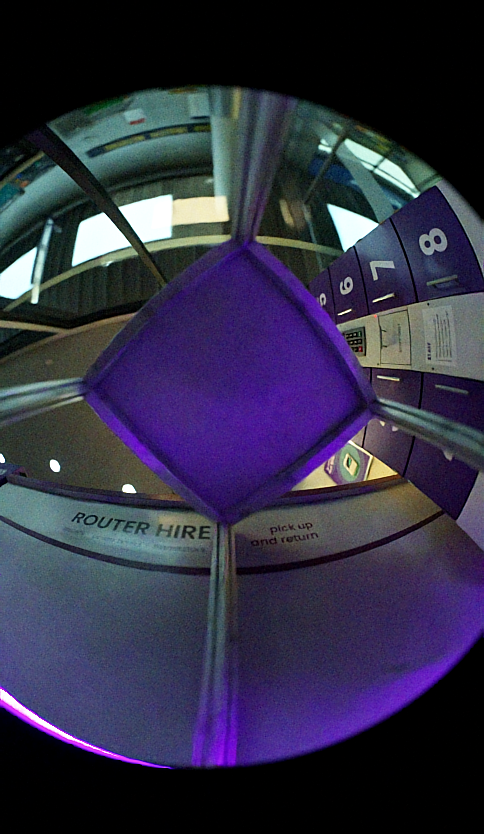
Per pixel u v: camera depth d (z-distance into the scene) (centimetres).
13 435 281.7
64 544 45.0
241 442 47.5
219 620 23.1
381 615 16.7
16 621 14.9
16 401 21.6
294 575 36.1
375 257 35.7
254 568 40.3
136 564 42.3
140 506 67.8
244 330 40.0
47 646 13.1
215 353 42.0
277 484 46.2
